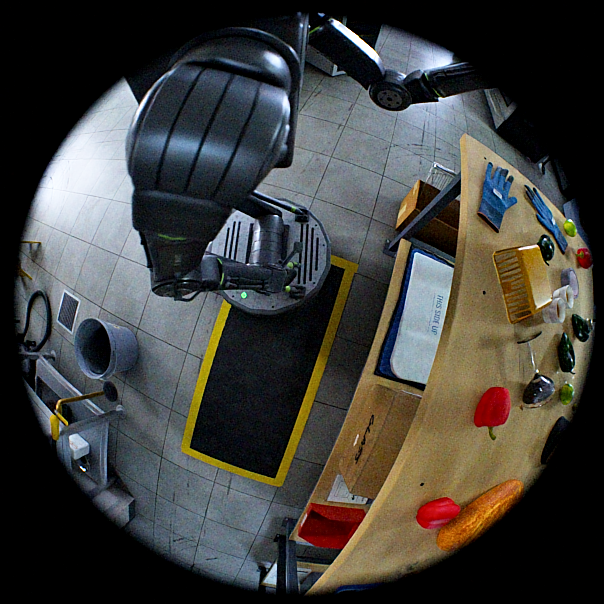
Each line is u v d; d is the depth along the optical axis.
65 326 1.197
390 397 0.839
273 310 1.046
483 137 1.616
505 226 0.497
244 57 0.111
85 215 1.310
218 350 1.253
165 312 1.265
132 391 1.191
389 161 1.466
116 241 1.299
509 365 0.449
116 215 1.321
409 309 1.100
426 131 1.545
